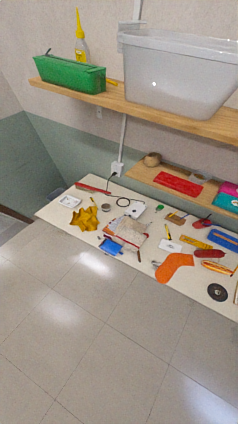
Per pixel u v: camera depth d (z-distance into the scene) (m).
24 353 1.033
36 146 1.029
